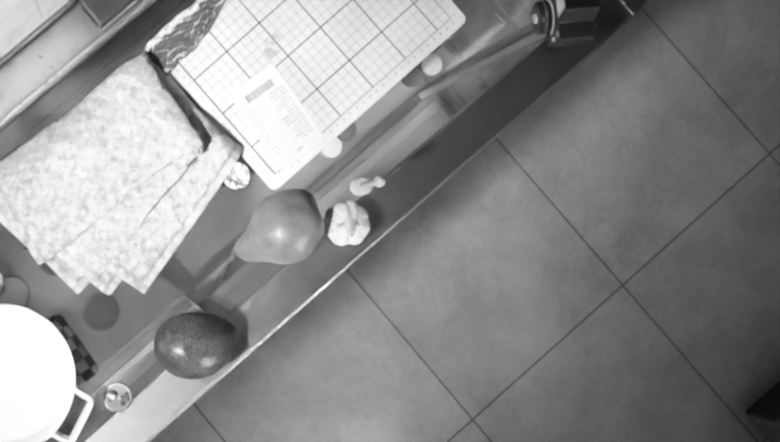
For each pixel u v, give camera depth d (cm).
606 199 232.6
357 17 134.2
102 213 129.1
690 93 234.6
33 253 129.8
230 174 131.8
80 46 111.4
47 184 129.3
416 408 228.8
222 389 229.0
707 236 232.0
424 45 133.9
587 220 232.2
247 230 128.8
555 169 233.2
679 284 231.1
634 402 229.0
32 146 130.9
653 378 229.4
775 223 232.3
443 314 230.5
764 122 234.1
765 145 233.7
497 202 232.5
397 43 133.9
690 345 230.0
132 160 129.6
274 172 132.5
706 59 235.3
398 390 229.1
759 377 229.5
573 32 129.0
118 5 108.4
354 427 228.4
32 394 129.7
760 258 231.6
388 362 229.6
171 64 132.7
